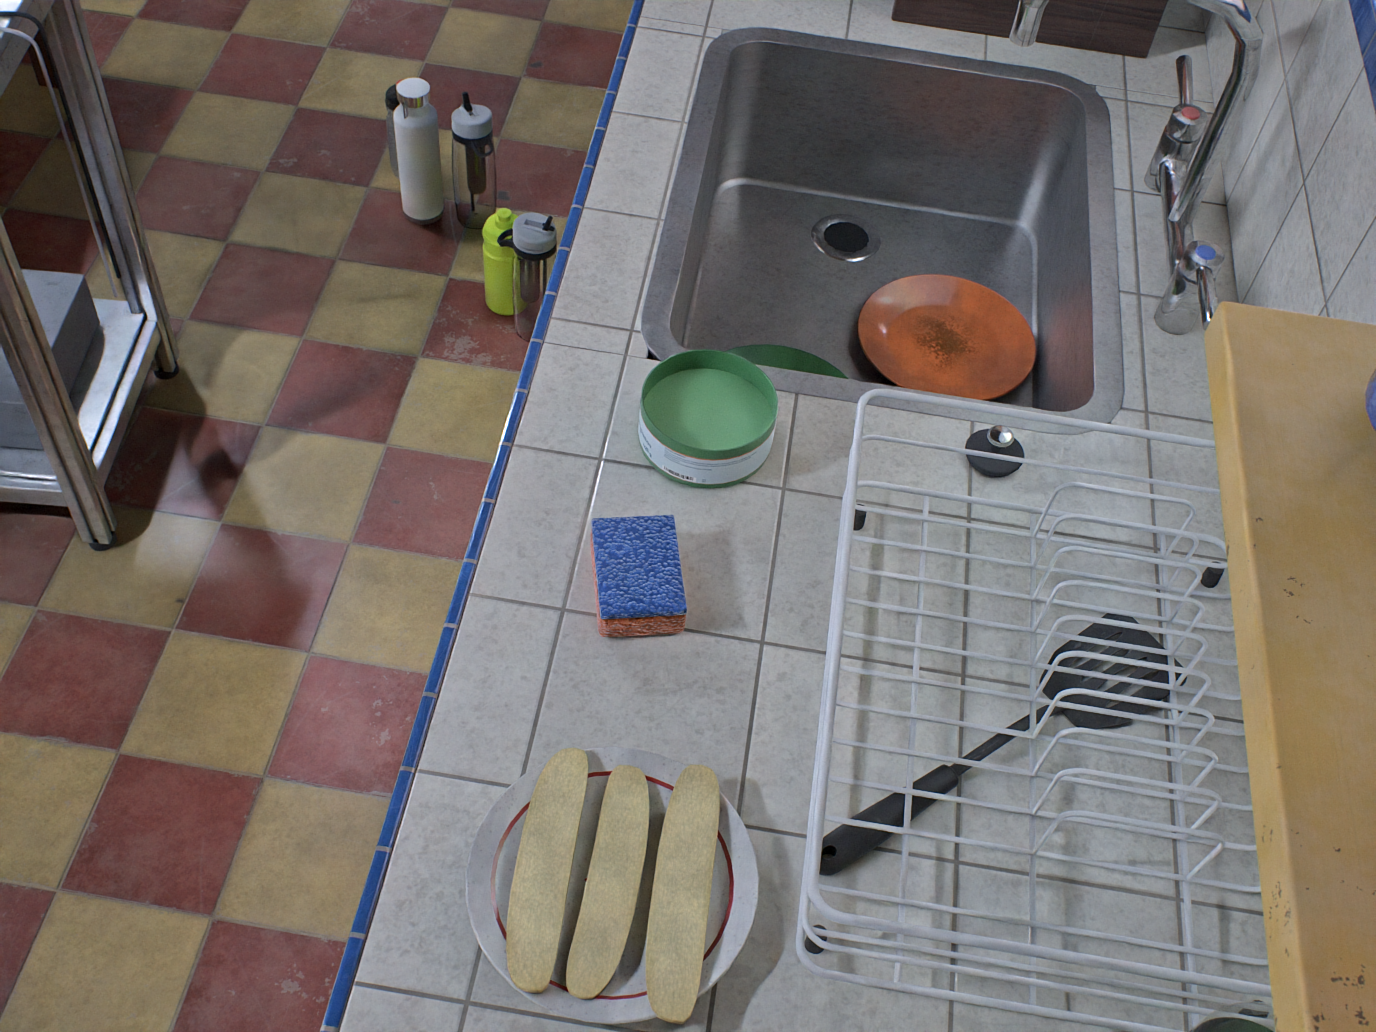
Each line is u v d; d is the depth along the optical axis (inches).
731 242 64.71
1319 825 21.12
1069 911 38.50
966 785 40.58
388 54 117.27
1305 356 27.14
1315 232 47.04
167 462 90.19
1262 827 21.71
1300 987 19.63
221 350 96.26
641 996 35.75
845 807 39.89
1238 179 56.01
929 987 36.96
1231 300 53.75
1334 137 46.75
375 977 36.09
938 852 39.27
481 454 92.42
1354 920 20.25
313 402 94.06
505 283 97.36
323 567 86.22
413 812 38.87
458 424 93.81
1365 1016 19.41
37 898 72.74
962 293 63.02
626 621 42.03
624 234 53.54
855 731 41.38
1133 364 51.31
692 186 55.40
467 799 39.22
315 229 104.06
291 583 85.36
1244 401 26.30
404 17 120.51
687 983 35.62
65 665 80.93
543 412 47.92
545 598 43.40
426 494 90.14
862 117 63.83
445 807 39.03
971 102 62.43
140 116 110.30
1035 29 48.66
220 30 117.67
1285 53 52.92
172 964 71.21
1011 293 64.00
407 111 97.91
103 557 85.53
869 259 64.69
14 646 81.45
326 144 109.89
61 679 80.38
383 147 110.16
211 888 73.70
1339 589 23.82
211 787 77.08
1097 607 43.53
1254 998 37.41
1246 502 24.85
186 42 116.31
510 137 111.98
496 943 36.19
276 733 79.31
